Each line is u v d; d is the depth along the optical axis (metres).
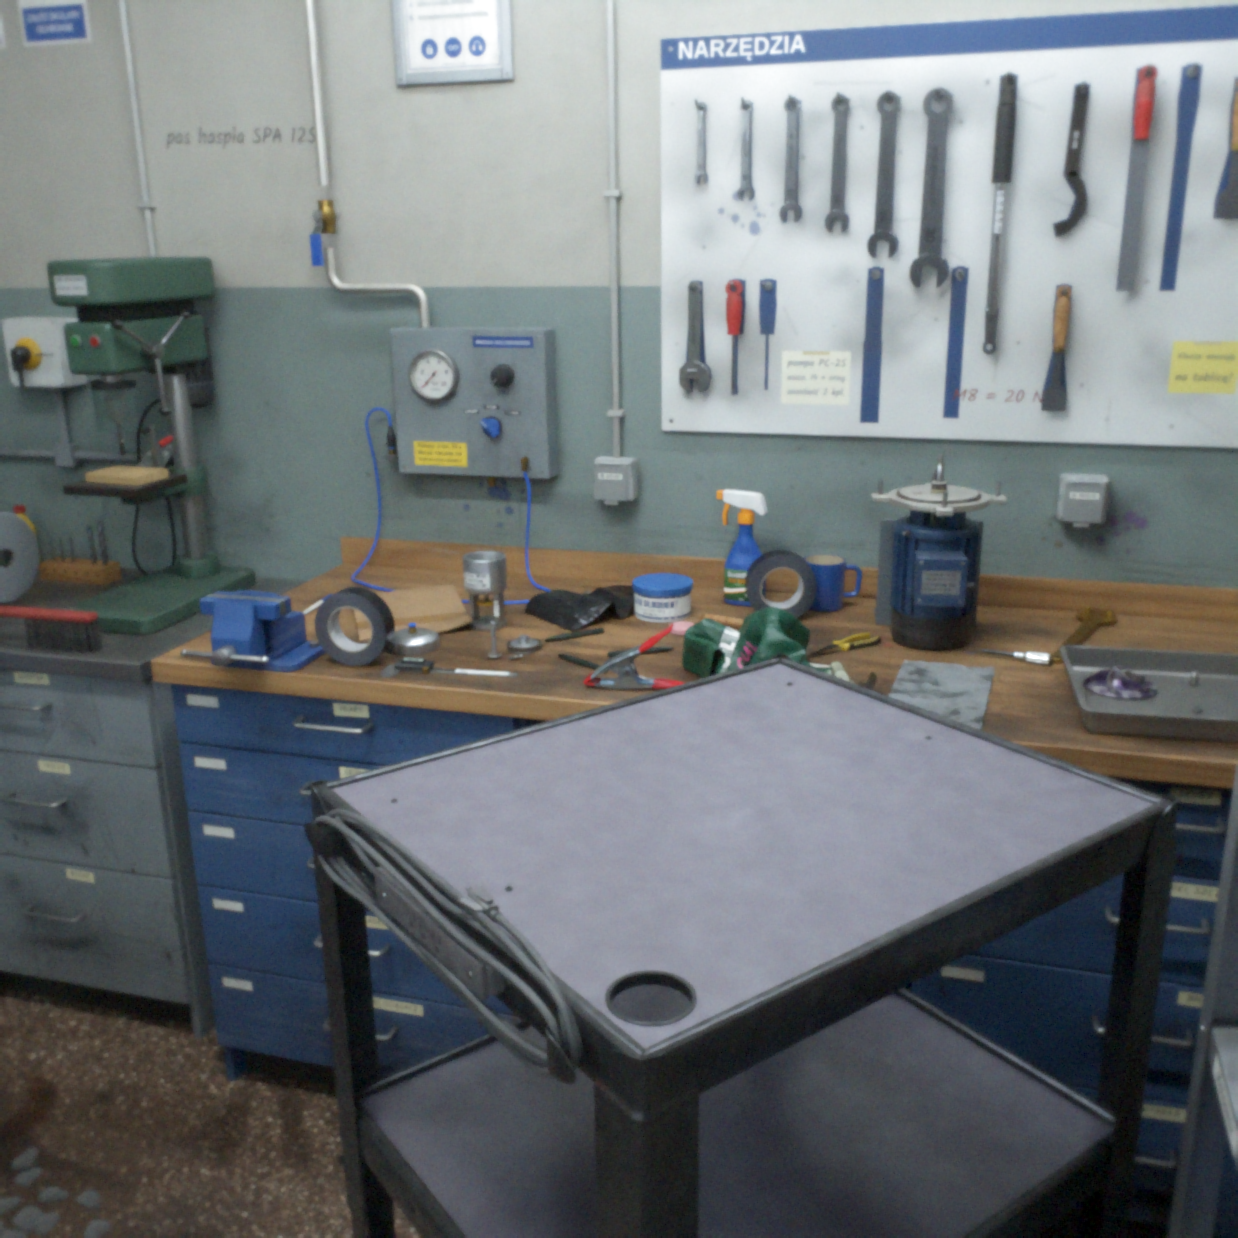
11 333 2.763
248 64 2.503
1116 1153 1.291
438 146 2.441
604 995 0.914
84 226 2.717
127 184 2.658
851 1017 1.515
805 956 0.960
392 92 2.435
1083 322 2.190
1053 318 2.202
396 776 1.294
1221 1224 1.898
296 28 2.453
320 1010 2.293
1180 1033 1.827
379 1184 1.440
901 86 2.162
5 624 2.522
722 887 1.063
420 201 2.484
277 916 2.257
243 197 2.590
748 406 2.403
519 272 2.468
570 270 2.438
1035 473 2.300
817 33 2.176
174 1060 2.506
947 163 2.177
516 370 2.466
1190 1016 1.815
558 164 2.384
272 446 2.744
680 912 1.025
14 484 2.976
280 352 2.671
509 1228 1.198
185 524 2.697
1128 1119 1.289
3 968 2.647
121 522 2.919
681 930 0.998
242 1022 2.358
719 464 2.466
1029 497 2.315
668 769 1.302
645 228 2.372
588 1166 1.277
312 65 2.409
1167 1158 1.892
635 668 1.982
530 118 2.374
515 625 2.301
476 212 2.458
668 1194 0.873
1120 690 1.908
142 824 2.417
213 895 2.286
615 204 2.359
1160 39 2.033
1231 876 1.070
